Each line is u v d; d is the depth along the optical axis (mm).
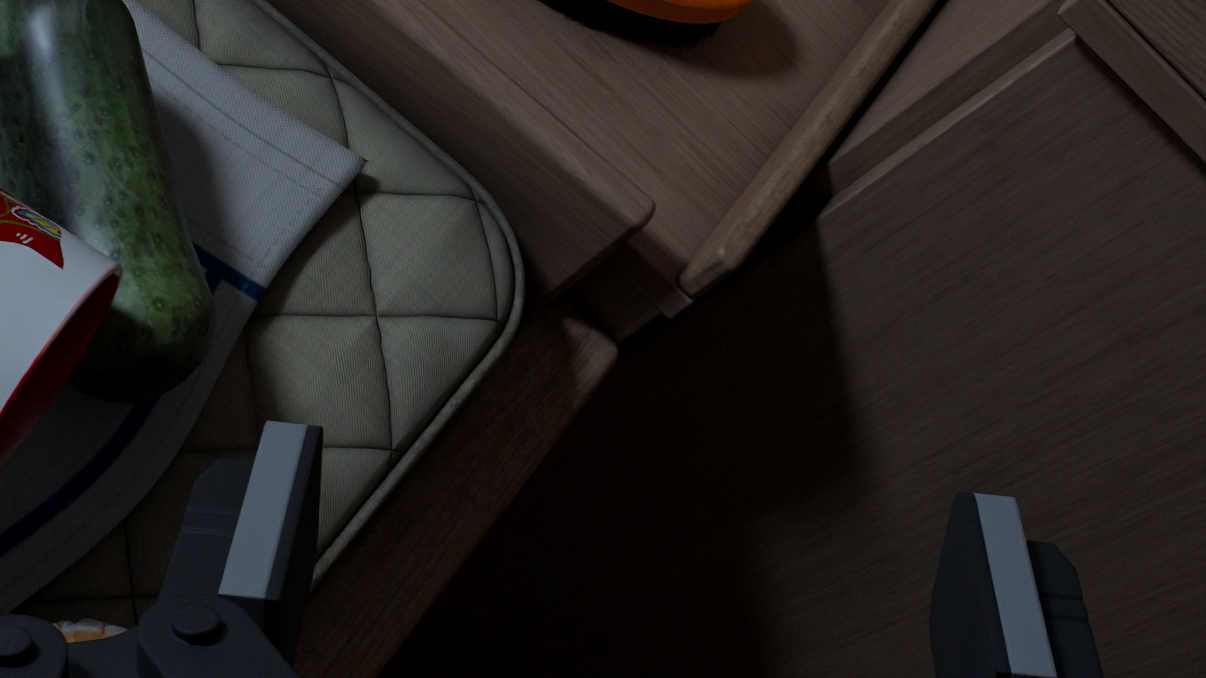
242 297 777
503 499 878
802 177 896
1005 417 932
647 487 1103
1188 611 954
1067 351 888
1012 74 817
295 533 254
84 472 727
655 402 1053
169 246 707
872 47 940
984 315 898
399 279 820
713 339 999
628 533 1139
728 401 1023
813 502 1040
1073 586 267
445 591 1277
